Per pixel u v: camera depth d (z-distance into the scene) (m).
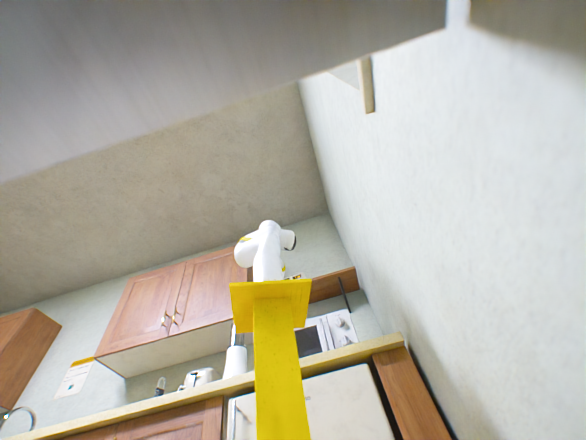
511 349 0.404
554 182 0.255
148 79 0.289
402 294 0.923
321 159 2.008
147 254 2.790
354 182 1.124
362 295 1.924
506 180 0.312
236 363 1.211
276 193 2.553
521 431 0.447
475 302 0.464
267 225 1.158
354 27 0.284
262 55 0.289
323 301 1.976
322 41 0.288
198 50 0.280
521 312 0.357
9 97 0.284
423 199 0.539
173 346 1.788
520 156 0.283
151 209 2.491
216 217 2.628
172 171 2.303
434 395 0.920
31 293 2.908
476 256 0.419
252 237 1.092
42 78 0.278
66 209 2.389
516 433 0.465
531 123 0.259
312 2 0.268
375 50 0.299
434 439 0.812
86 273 2.839
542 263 0.298
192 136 2.154
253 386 1.082
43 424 1.853
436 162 0.448
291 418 0.532
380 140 0.674
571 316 0.282
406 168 0.573
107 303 2.644
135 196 2.396
